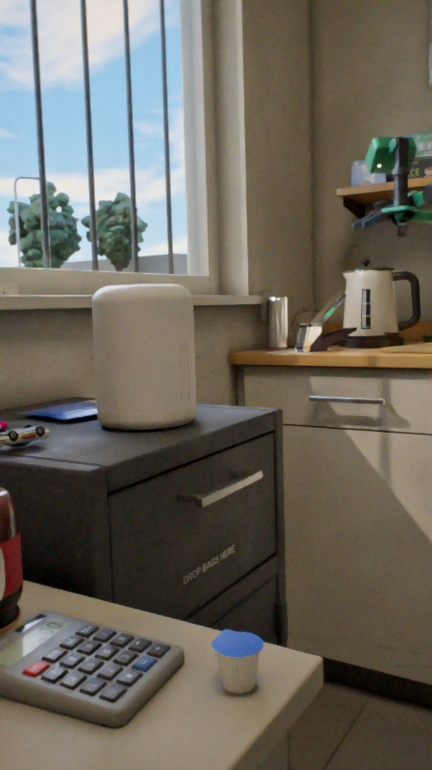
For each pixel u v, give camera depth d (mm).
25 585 706
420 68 2051
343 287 2249
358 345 1864
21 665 512
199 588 879
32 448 814
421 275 2114
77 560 706
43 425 978
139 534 765
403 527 1628
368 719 1674
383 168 1445
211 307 1729
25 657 523
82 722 467
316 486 1736
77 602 661
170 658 526
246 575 994
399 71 2083
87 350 1335
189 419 930
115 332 886
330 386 1687
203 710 477
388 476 1634
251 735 448
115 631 561
